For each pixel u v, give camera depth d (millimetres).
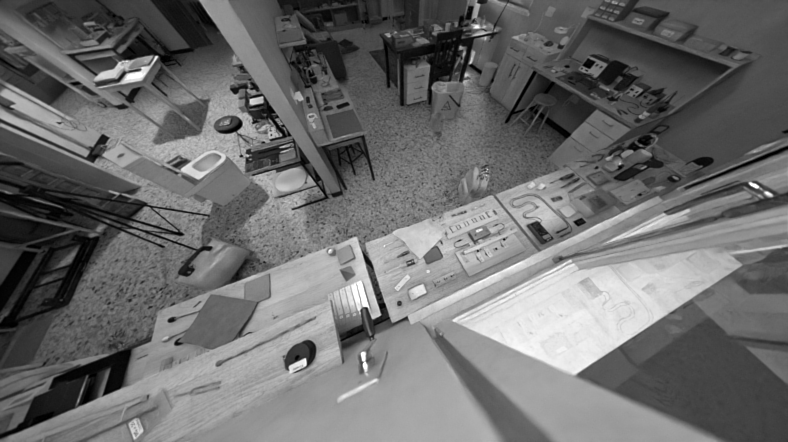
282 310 850
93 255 1840
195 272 1354
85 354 1429
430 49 2484
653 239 424
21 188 1051
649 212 823
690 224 380
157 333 813
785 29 1191
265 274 934
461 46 2585
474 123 2788
